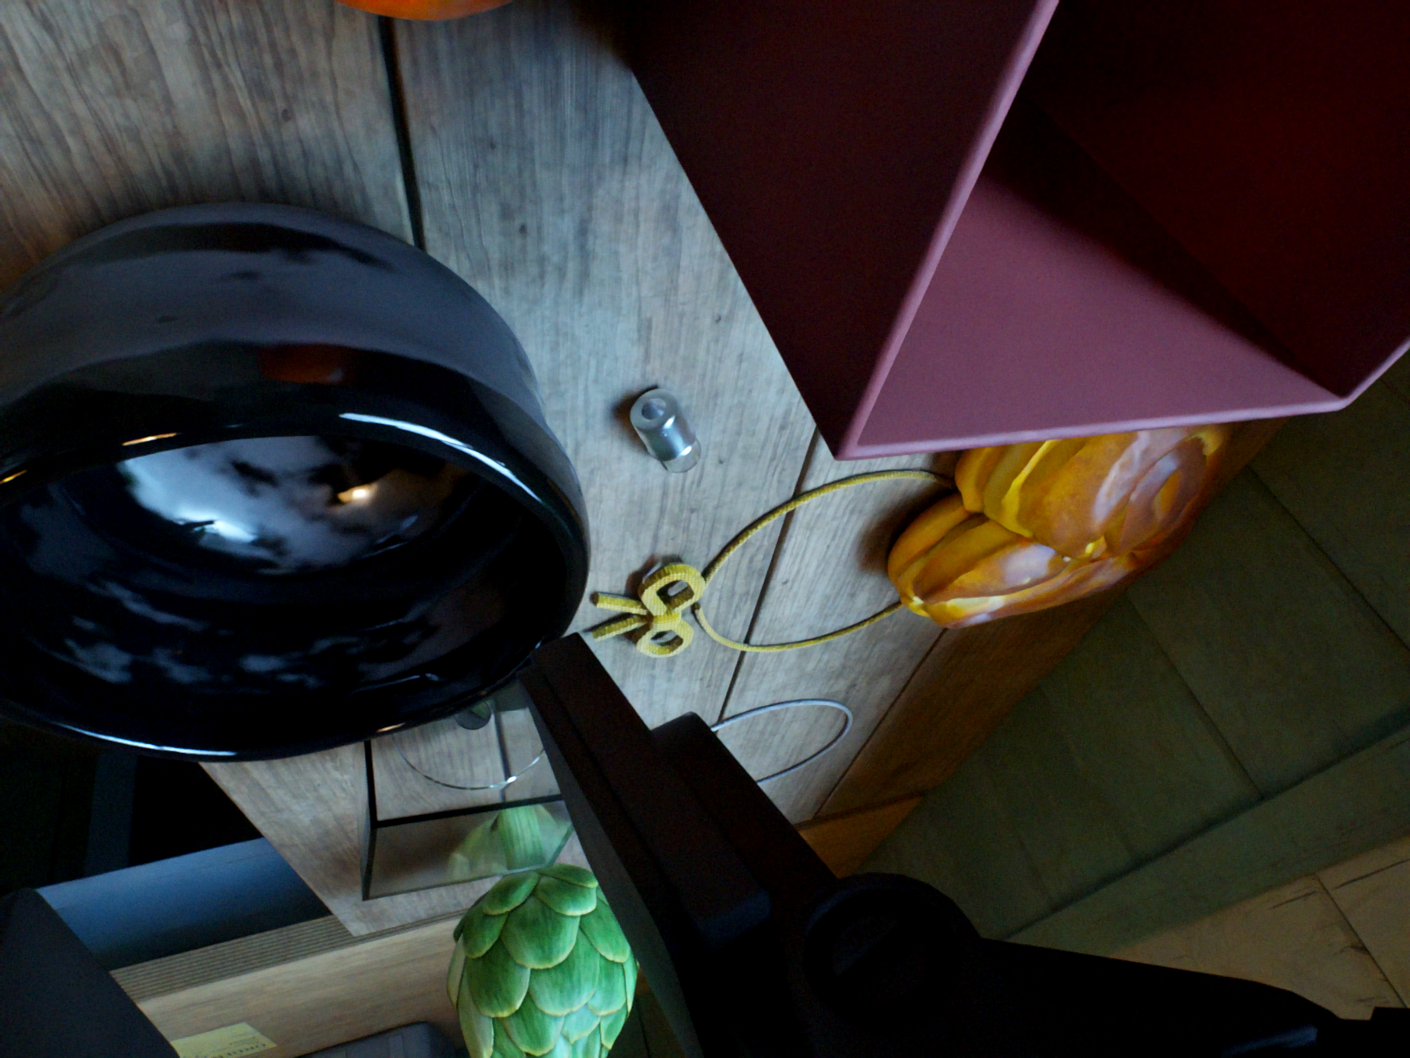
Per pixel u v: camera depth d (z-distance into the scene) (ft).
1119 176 0.587
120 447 0.383
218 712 0.653
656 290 0.743
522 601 0.674
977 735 2.153
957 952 0.170
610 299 0.737
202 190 0.566
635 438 0.891
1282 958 1.446
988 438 0.397
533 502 0.496
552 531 0.524
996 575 1.076
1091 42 0.594
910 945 0.173
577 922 1.416
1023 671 1.852
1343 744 1.283
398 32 0.525
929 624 1.499
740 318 0.797
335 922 2.147
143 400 0.385
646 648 1.207
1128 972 0.172
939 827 2.537
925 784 2.403
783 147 0.381
